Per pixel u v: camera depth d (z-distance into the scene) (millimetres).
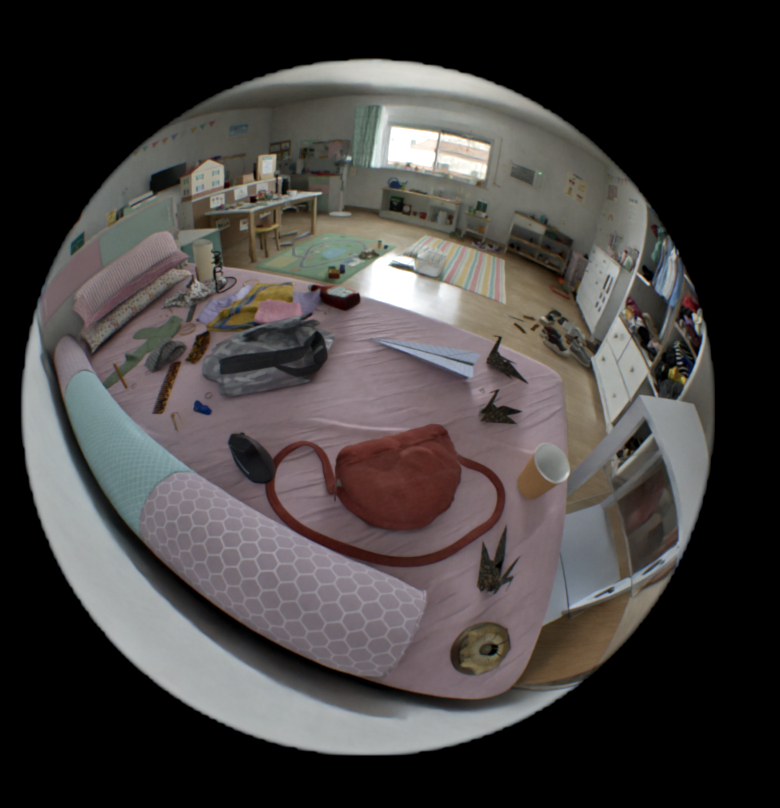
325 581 282
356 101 2652
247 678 161
